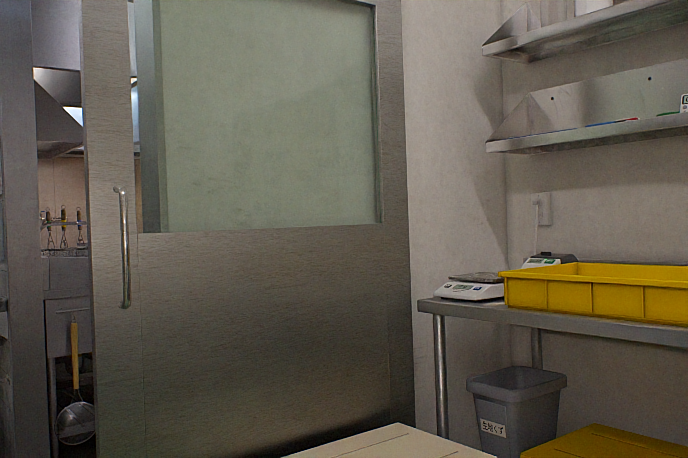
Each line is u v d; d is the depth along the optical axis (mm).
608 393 2167
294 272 1824
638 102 2041
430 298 2051
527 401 1989
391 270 2049
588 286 1577
